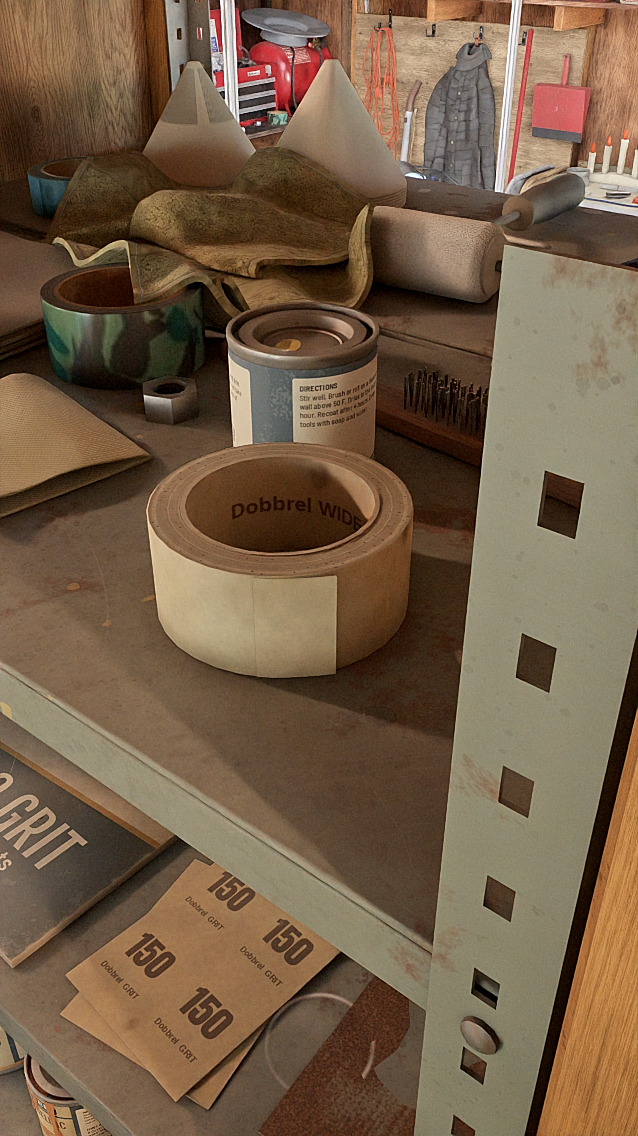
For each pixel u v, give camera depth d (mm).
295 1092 575
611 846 204
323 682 379
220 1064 591
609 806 221
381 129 5032
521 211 849
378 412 553
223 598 364
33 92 1096
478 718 224
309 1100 572
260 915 671
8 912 673
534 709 212
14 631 406
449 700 370
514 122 4574
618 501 176
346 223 894
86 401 591
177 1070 585
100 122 1178
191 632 383
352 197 907
